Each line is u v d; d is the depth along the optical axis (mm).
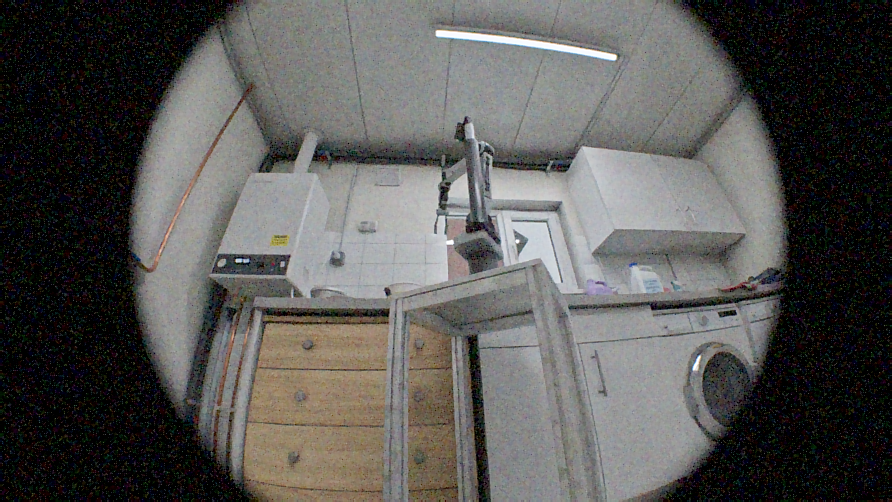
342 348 1019
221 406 1303
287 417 878
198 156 1379
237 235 1459
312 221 1691
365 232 1950
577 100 2030
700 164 2291
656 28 1553
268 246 1448
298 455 822
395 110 2043
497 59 1759
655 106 2066
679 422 967
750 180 1886
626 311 1194
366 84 1853
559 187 2377
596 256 2056
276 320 1028
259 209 1559
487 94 1973
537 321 579
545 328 572
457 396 929
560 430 473
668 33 1571
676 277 2012
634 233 1843
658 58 1730
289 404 900
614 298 1176
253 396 893
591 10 1495
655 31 1571
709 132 2251
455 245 871
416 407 948
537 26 1585
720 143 2148
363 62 1722
